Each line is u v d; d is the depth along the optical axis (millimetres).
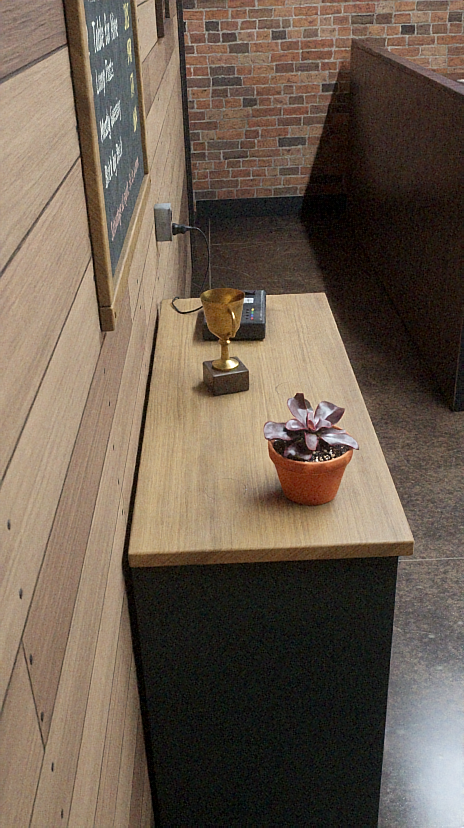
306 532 1400
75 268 1064
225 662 1502
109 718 1182
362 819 1717
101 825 1075
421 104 3959
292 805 1691
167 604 1435
